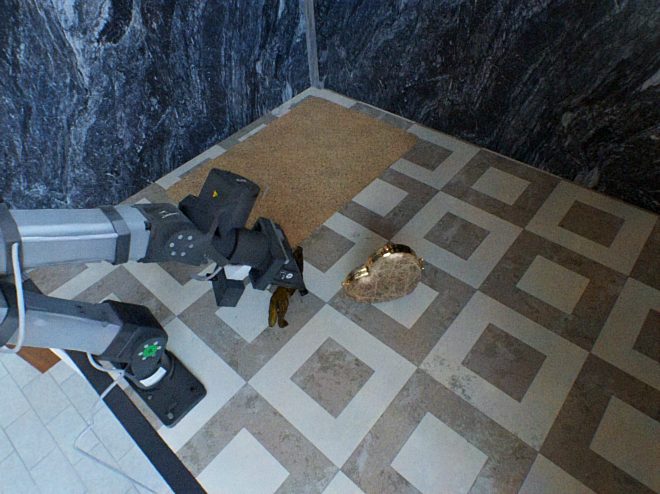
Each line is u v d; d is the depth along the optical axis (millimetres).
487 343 680
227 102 1071
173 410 629
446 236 840
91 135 851
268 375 667
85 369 698
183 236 512
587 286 739
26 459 1334
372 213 897
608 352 656
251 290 781
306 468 574
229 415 629
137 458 1314
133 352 564
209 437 609
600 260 775
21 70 710
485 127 987
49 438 1373
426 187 941
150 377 627
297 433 605
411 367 661
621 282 740
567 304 718
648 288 729
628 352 654
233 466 581
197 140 1056
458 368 655
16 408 1449
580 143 862
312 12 1119
